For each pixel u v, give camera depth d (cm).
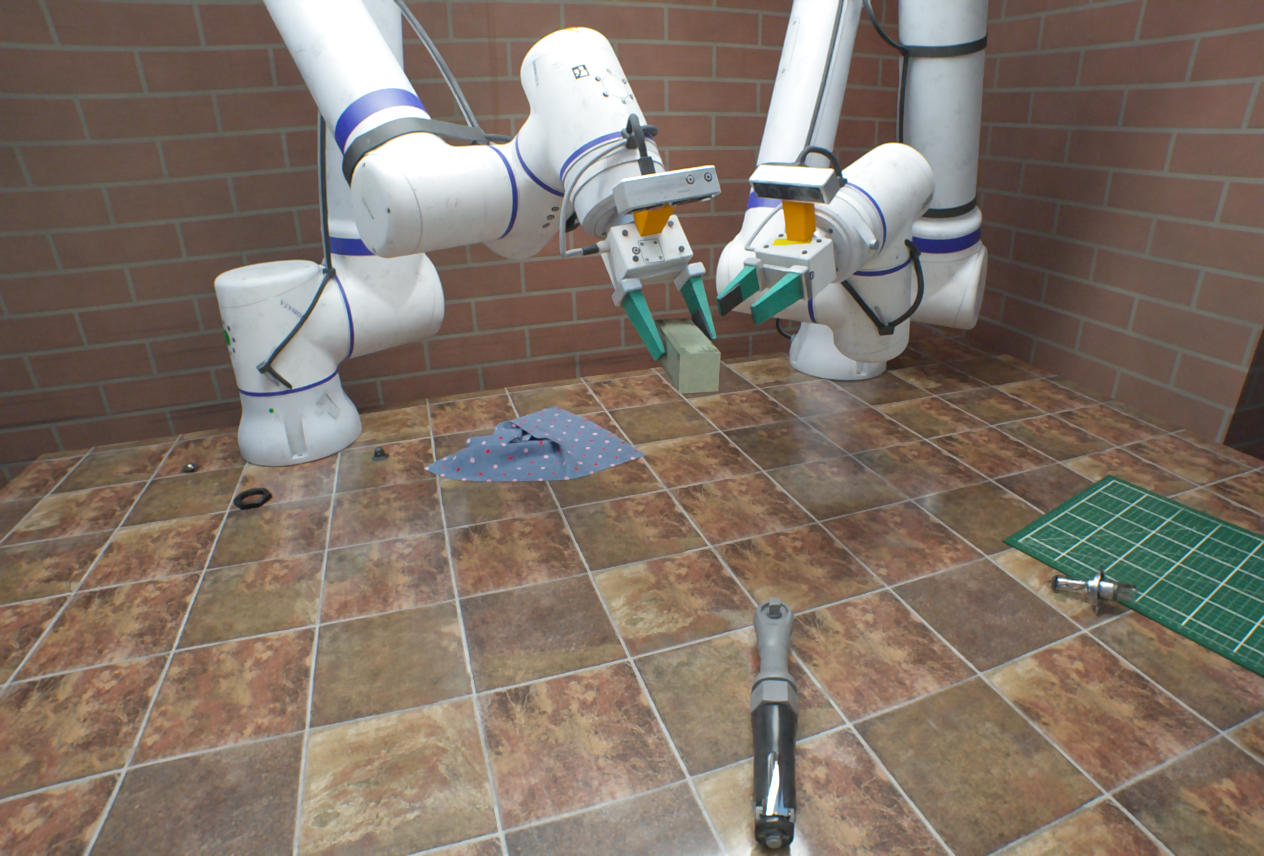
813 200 65.1
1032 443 105.9
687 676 61.9
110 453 105.0
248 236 126.2
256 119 119.0
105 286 120.1
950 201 107.8
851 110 160.0
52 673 59.8
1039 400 122.9
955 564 76.8
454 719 56.9
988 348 152.1
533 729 56.1
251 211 124.7
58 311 118.7
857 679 60.9
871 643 65.3
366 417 117.9
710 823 47.8
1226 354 107.2
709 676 61.9
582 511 88.9
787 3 144.7
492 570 77.1
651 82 142.0
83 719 54.9
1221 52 100.4
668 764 52.8
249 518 86.7
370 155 60.9
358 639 65.9
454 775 51.5
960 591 72.2
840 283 82.2
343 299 101.4
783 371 137.3
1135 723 54.0
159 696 57.6
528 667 63.0
